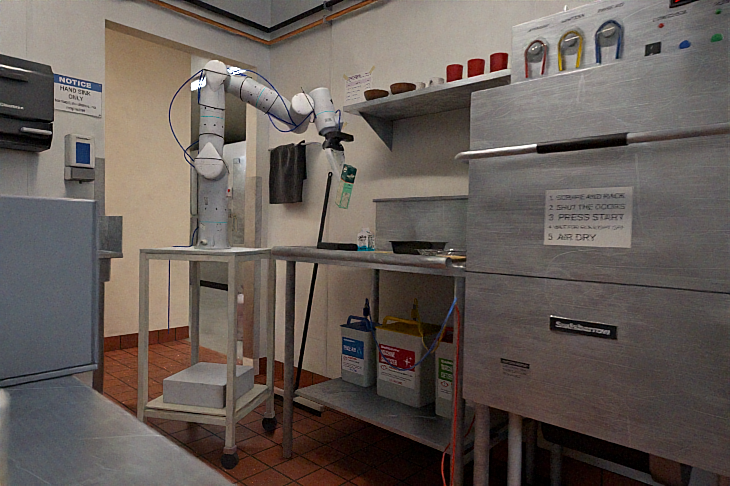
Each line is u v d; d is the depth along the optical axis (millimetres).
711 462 1012
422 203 2353
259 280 3228
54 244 268
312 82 2941
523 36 1408
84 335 280
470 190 1390
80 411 223
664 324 1066
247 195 3245
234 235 7193
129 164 3862
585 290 1178
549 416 1240
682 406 1045
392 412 1851
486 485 1413
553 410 1233
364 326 2209
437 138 2323
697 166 1023
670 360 1059
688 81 1033
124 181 3838
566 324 1207
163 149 4057
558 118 1218
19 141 2128
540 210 1250
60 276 270
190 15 2762
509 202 1308
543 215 1245
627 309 1116
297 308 3052
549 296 1238
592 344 1168
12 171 2226
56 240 268
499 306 1332
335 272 2813
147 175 3967
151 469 171
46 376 267
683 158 1039
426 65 2365
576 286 1192
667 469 1278
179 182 4167
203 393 2055
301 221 3020
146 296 2047
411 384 1912
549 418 1240
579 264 1185
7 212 252
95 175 2475
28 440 192
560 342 1220
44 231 264
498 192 1330
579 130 1184
